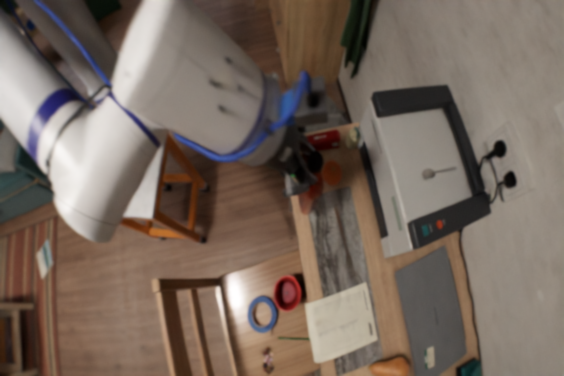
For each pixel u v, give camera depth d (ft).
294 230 4.679
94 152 0.690
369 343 1.959
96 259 4.442
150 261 4.481
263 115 0.804
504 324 1.566
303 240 2.212
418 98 1.864
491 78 1.483
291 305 2.789
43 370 3.592
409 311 1.969
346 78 4.988
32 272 4.232
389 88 3.322
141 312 4.203
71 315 4.060
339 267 2.141
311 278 2.125
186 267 4.472
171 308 1.836
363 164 2.357
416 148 1.846
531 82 1.097
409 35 2.523
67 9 1.118
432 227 1.575
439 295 1.996
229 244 4.601
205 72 0.574
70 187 0.647
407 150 1.839
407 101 1.850
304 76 0.700
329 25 4.075
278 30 5.032
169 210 4.763
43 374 3.564
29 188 3.774
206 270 4.466
